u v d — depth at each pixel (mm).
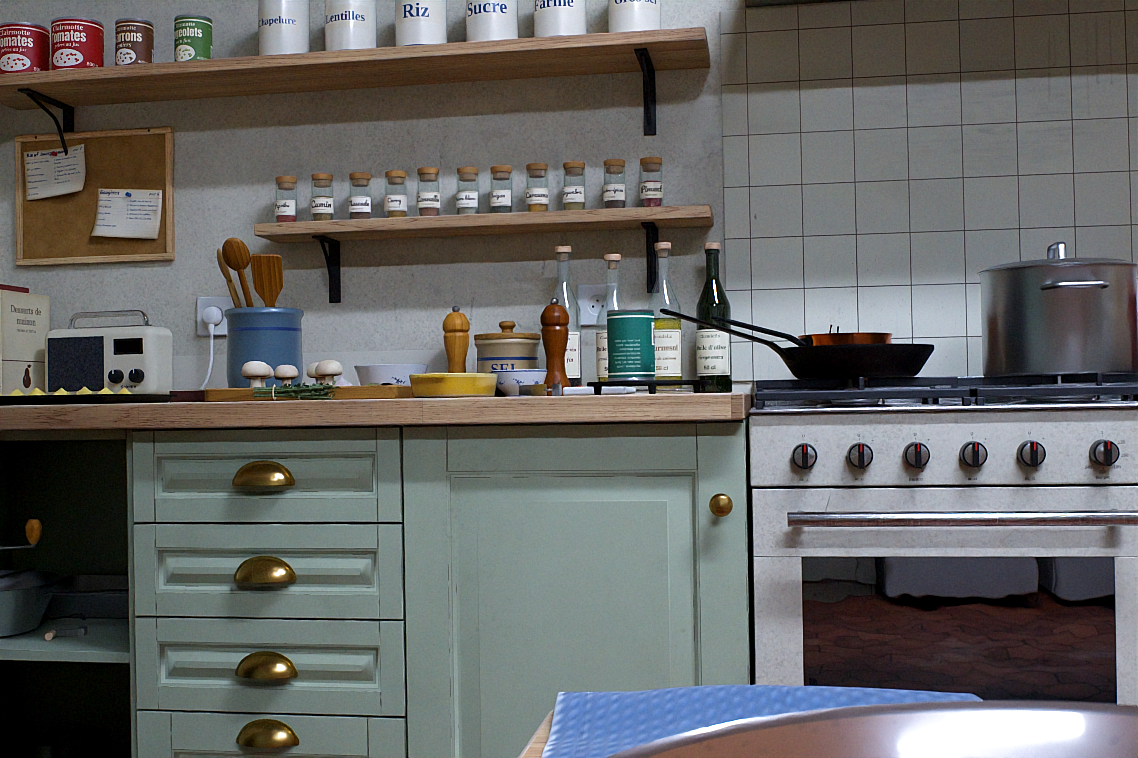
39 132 2657
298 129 2563
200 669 1971
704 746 175
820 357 1868
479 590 1899
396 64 2363
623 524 1865
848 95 2380
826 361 1866
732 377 2409
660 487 1861
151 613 1983
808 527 1830
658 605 1855
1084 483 1774
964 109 2345
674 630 1853
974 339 2338
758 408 1854
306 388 1940
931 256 2352
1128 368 1932
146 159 2607
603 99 2463
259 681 1961
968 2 2346
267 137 2574
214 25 2595
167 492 1989
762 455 1846
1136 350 1957
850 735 185
